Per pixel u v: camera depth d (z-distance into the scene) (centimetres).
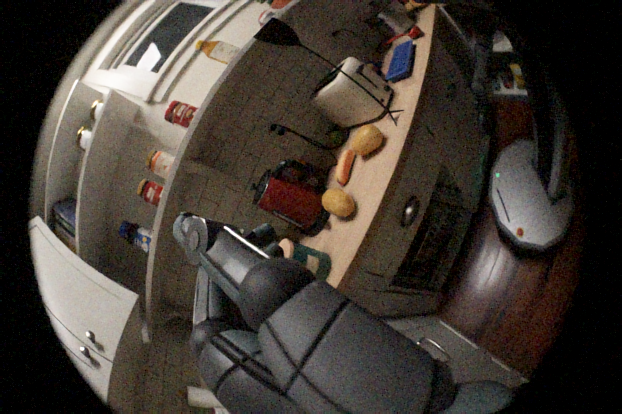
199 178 64.8
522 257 47.7
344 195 47.6
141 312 56.9
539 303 26.4
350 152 56.9
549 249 27.1
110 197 49.0
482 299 62.1
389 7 43.3
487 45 21.1
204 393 34.1
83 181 27.2
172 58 43.5
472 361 31.8
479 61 30.7
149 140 52.7
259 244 12.7
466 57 59.6
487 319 53.5
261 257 6.3
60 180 23.1
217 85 40.1
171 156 44.3
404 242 52.2
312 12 58.7
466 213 74.7
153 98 47.2
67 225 25.6
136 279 60.5
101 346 14.0
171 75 47.3
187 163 46.7
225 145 65.7
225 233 7.0
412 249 76.0
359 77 45.0
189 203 65.3
